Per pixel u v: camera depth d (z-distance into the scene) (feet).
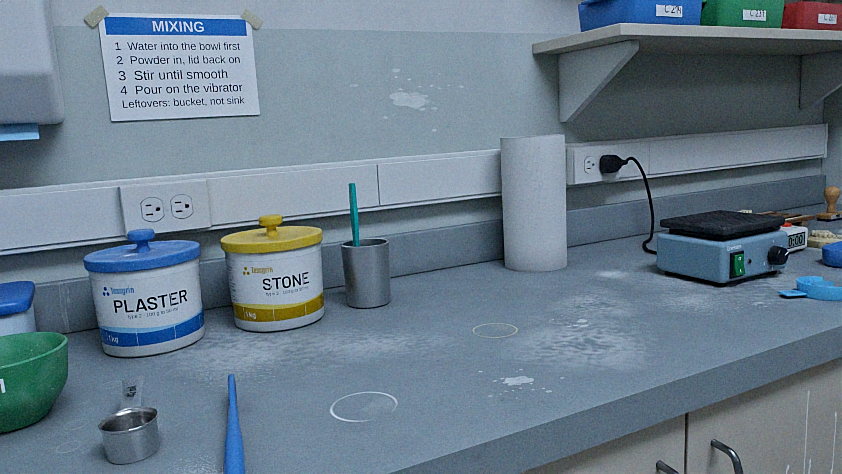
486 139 3.788
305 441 1.708
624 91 4.237
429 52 3.545
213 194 3.014
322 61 3.273
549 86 3.950
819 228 4.239
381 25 3.395
